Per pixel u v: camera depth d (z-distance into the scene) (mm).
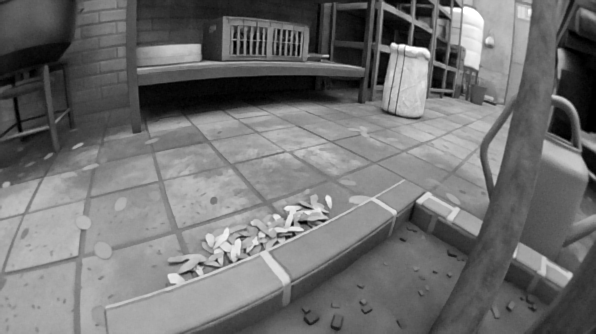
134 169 586
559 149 279
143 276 299
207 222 444
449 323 191
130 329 164
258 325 239
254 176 615
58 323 177
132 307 186
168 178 572
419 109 1369
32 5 376
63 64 736
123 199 459
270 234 408
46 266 248
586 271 75
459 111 1978
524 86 192
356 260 341
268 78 1784
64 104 967
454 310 194
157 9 1152
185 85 1427
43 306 184
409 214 428
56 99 924
